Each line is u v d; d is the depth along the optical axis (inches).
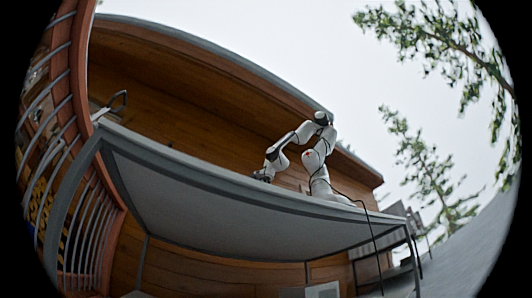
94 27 31.64
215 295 40.09
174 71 72.36
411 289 17.98
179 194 17.88
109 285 18.39
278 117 94.74
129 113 63.38
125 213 38.76
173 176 12.97
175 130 77.91
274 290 51.98
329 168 146.85
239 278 49.66
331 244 39.88
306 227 25.77
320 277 66.38
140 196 19.70
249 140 107.59
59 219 3.07
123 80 71.86
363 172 157.93
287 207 16.82
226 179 15.19
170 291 32.50
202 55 67.03
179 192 17.51
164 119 77.40
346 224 26.55
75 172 6.10
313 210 18.45
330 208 20.37
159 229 33.72
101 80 58.79
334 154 137.23
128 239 35.38
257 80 79.50
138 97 73.61
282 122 98.37
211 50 70.46
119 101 63.05
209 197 17.93
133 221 40.72
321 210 19.15
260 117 98.39
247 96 83.49
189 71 71.78
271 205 16.32
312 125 42.35
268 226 24.79
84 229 23.54
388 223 27.23
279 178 100.33
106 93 58.50
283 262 58.43
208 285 41.76
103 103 54.40
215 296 39.79
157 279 32.90
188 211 21.62
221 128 99.63
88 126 13.26
